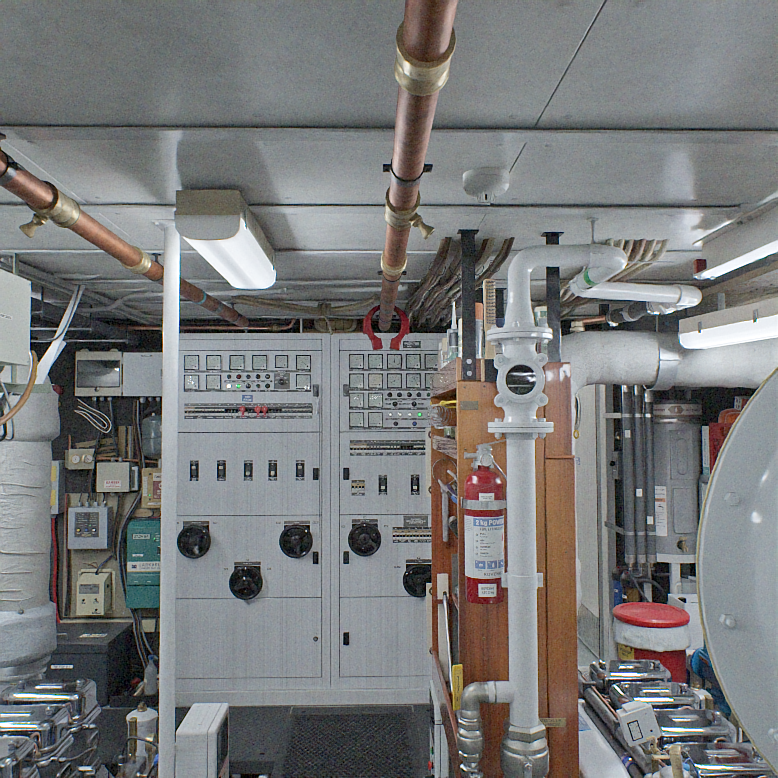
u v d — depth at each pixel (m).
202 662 3.844
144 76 1.178
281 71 1.163
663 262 2.426
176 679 3.836
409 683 3.865
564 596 2.110
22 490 2.842
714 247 2.134
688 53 1.110
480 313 2.188
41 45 1.080
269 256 2.225
